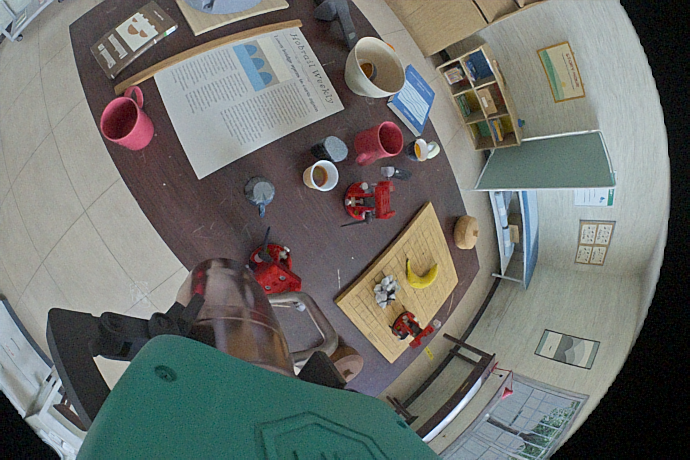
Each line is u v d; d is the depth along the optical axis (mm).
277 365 97
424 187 645
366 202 483
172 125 394
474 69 1570
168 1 367
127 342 50
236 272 176
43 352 444
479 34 1370
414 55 1720
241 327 111
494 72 1293
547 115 1195
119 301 861
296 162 491
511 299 1947
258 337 110
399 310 585
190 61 397
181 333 72
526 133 1525
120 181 910
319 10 478
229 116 431
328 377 92
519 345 1320
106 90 329
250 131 448
